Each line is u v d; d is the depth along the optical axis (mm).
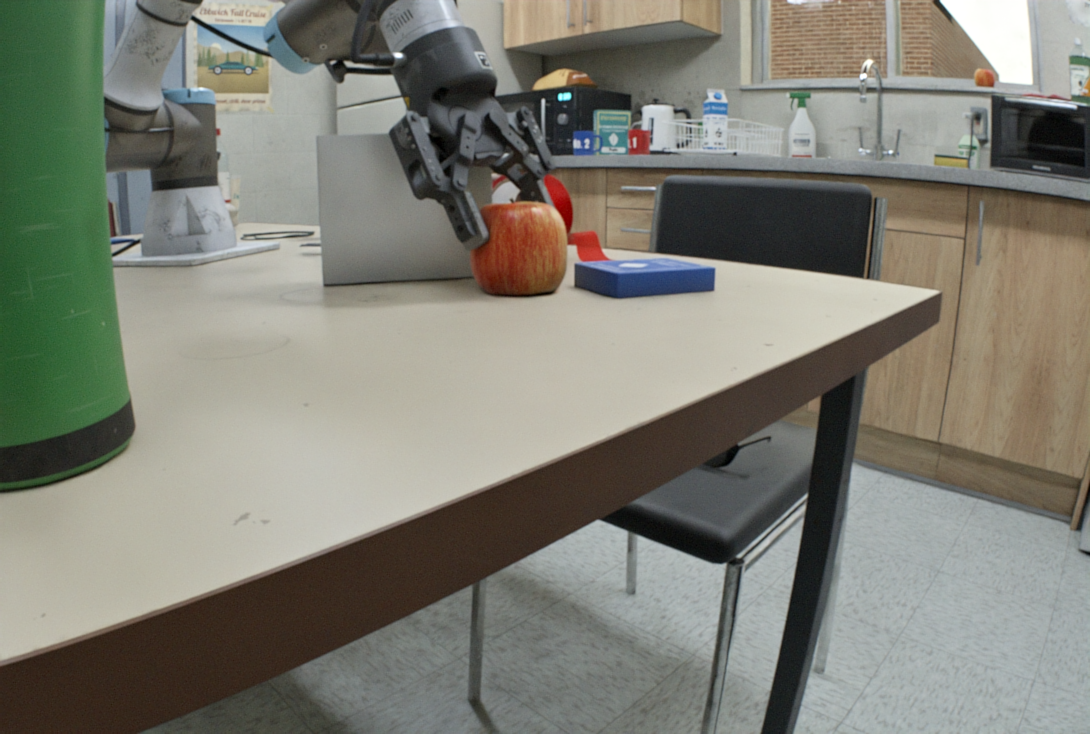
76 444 196
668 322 424
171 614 136
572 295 518
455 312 455
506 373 316
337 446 230
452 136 496
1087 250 1376
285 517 181
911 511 1707
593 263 548
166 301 522
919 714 988
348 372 318
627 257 760
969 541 1526
